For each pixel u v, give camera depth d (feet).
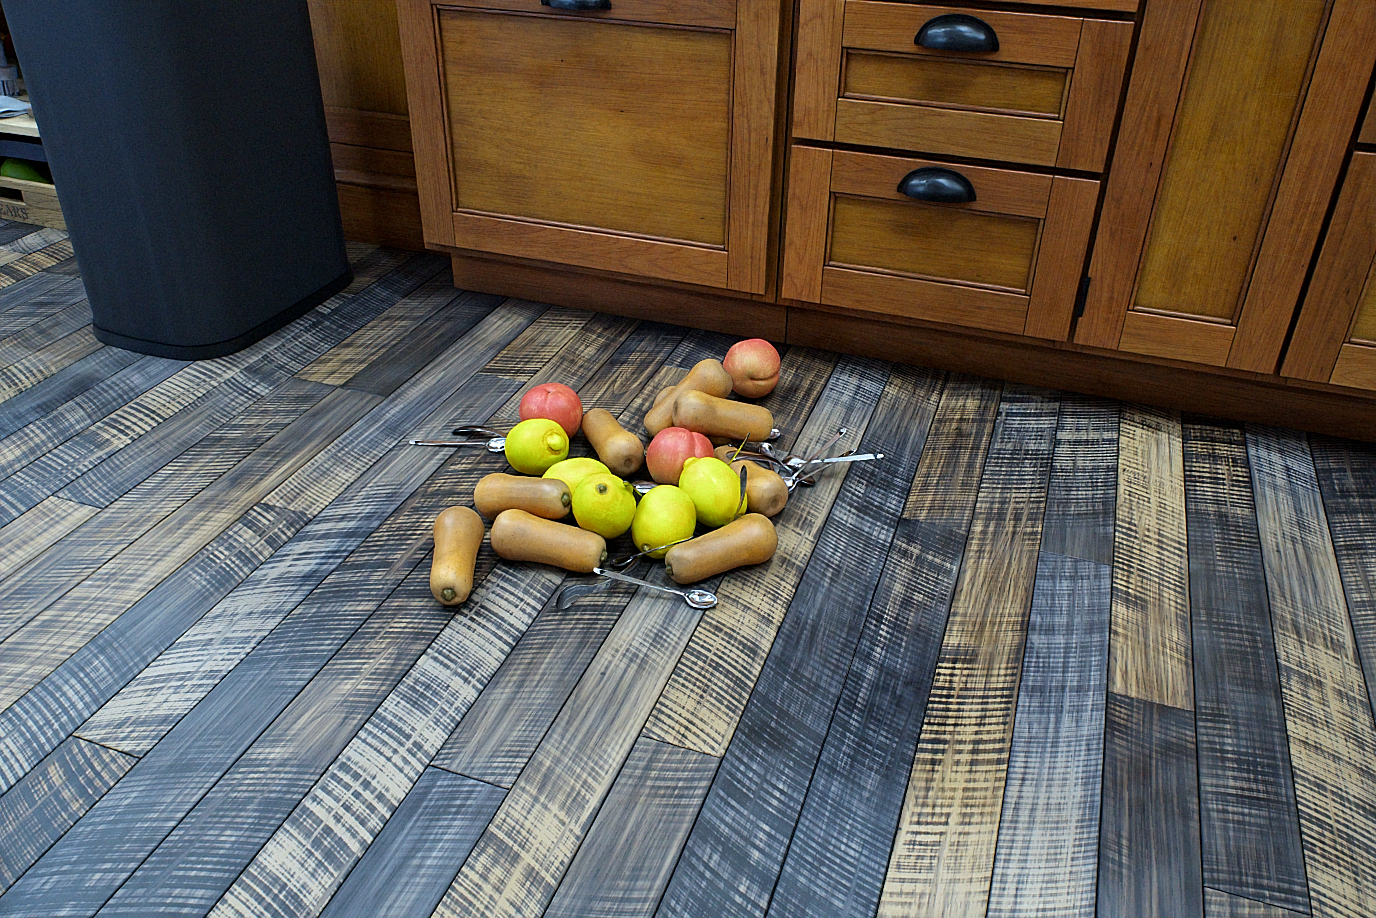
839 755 3.344
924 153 4.759
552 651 3.719
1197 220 4.486
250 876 2.947
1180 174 4.420
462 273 6.208
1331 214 4.298
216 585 3.988
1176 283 4.640
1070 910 2.896
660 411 4.711
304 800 3.167
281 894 2.902
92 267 5.392
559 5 4.819
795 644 3.767
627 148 5.182
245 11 5.131
